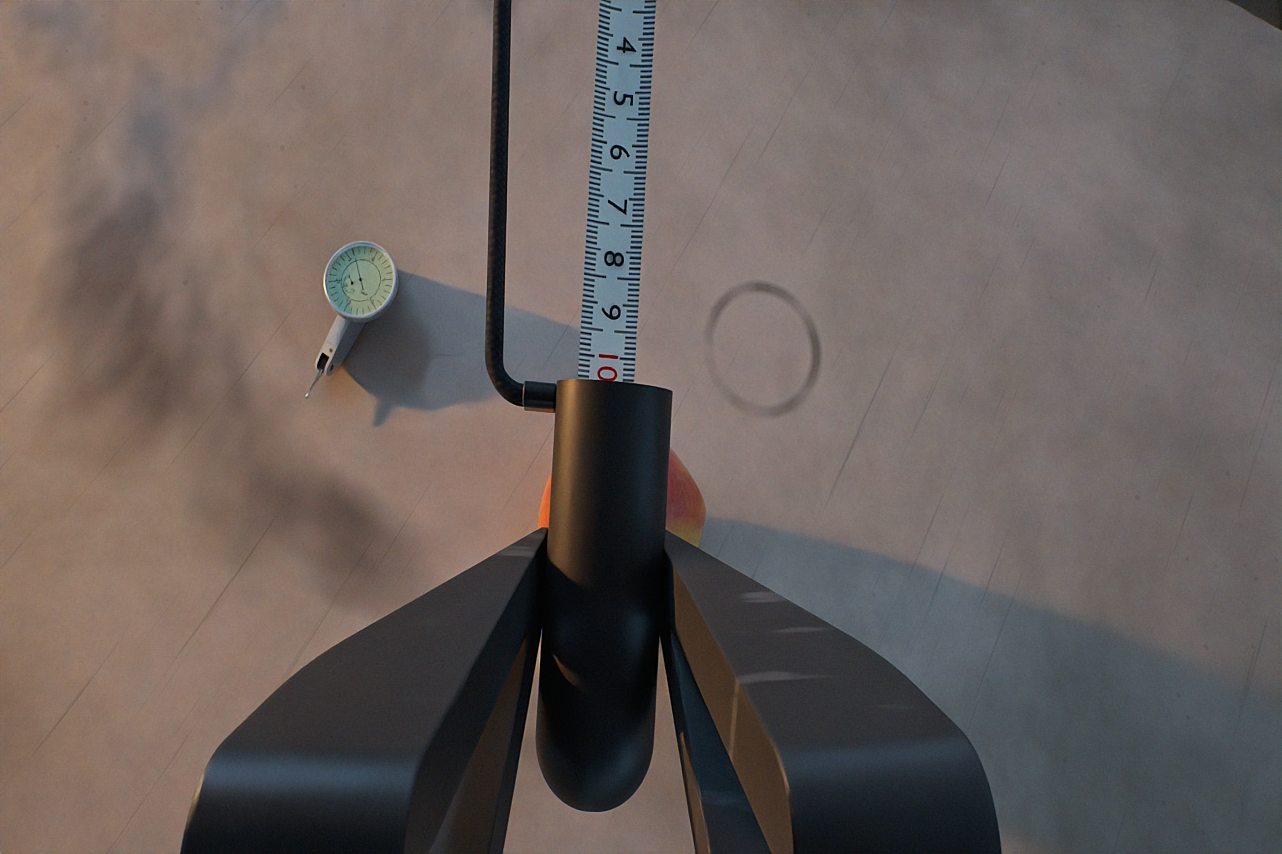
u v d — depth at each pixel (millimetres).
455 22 479
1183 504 430
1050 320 456
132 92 446
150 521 381
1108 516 424
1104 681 399
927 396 435
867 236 462
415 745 72
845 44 501
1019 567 412
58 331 403
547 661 126
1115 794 384
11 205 420
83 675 360
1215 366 456
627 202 171
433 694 81
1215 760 393
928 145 484
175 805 348
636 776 125
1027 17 519
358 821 67
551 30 484
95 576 372
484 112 463
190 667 364
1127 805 383
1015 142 490
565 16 488
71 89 443
